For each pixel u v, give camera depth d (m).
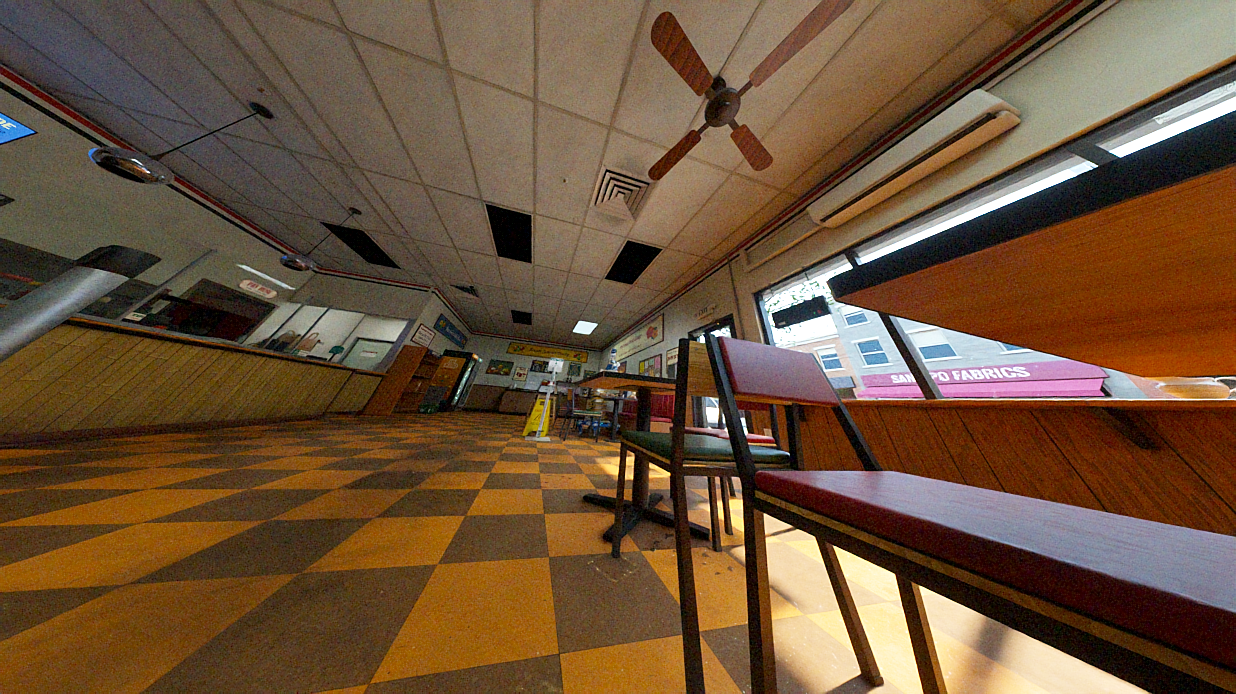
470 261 4.024
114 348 1.441
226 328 3.688
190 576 0.540
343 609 0.491
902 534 0.246
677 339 3.970
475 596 0.550
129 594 0.485
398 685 0.373
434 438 2.381
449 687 0.375
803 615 0.573
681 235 3.034
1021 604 0.186
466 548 0.718
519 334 8.312
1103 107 1.043
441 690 0.371
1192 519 0.734
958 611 0.628
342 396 3.282
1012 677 0.465
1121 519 0.296
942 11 1.271
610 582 0.628
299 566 0.595
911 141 1.497
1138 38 1.011
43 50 1.739
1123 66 1.025
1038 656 0.516
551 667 0.416
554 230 3.133
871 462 0.534
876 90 1.589
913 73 1.499
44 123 2.022
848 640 0.516
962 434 1.158
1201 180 0.101
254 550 0.637
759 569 0.361
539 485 1.305
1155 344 0.258
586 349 9.039
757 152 1.653
